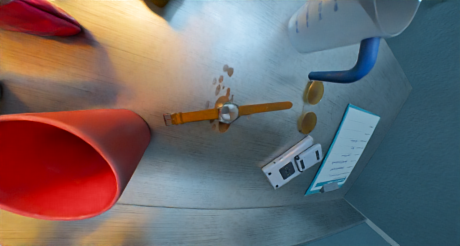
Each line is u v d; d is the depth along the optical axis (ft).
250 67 0.567
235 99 0.600
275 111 0.684
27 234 0.366
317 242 0.833
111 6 0.353
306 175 0.996
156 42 0.431
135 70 0.442
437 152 0.883
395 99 1.060
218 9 0.448
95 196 0.324
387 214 1.068
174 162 0.623
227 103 0.565
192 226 0.657
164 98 0.510
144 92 0.479
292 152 0.770
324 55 0.651
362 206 1.281
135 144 0.367
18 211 0.220
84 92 0.412
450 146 0.827
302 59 0.623
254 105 0.629
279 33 0.545
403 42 1.246
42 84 0.362
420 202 0.898
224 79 0.555
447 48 0.929
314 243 0.820
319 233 0.858
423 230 0.839
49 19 0.259
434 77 0.982
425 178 0.910
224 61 0.528
